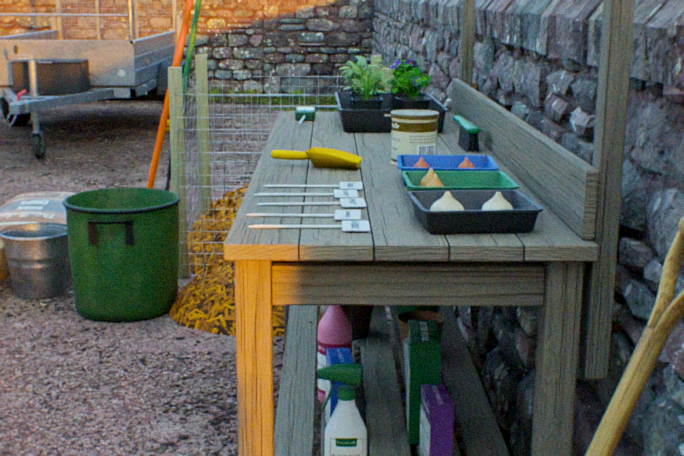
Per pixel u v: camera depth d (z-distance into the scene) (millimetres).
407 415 2271
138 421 2965
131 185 6608
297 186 2118
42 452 2771
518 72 2916
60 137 8773
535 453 1792
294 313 3151
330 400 2219
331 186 2118
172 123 4297
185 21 4423
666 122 1691
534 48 2668
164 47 9582
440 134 2939
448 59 4597
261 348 1714
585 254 1652
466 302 1719
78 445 2808
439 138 2857
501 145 2459
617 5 1593
